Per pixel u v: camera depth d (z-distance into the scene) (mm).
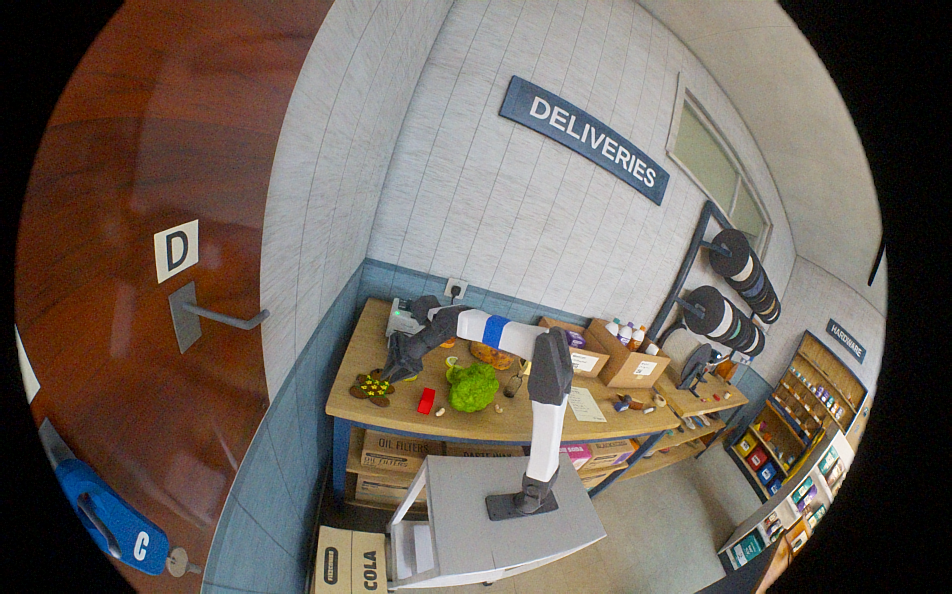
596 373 1028
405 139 868
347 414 556
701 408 1007
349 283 829
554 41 715
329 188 383
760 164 929
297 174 257
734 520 726
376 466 742
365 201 707
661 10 494
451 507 462
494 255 1086
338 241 547
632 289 1229
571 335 1133
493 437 636
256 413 229
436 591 623
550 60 757
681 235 1125
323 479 943
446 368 831
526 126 868
